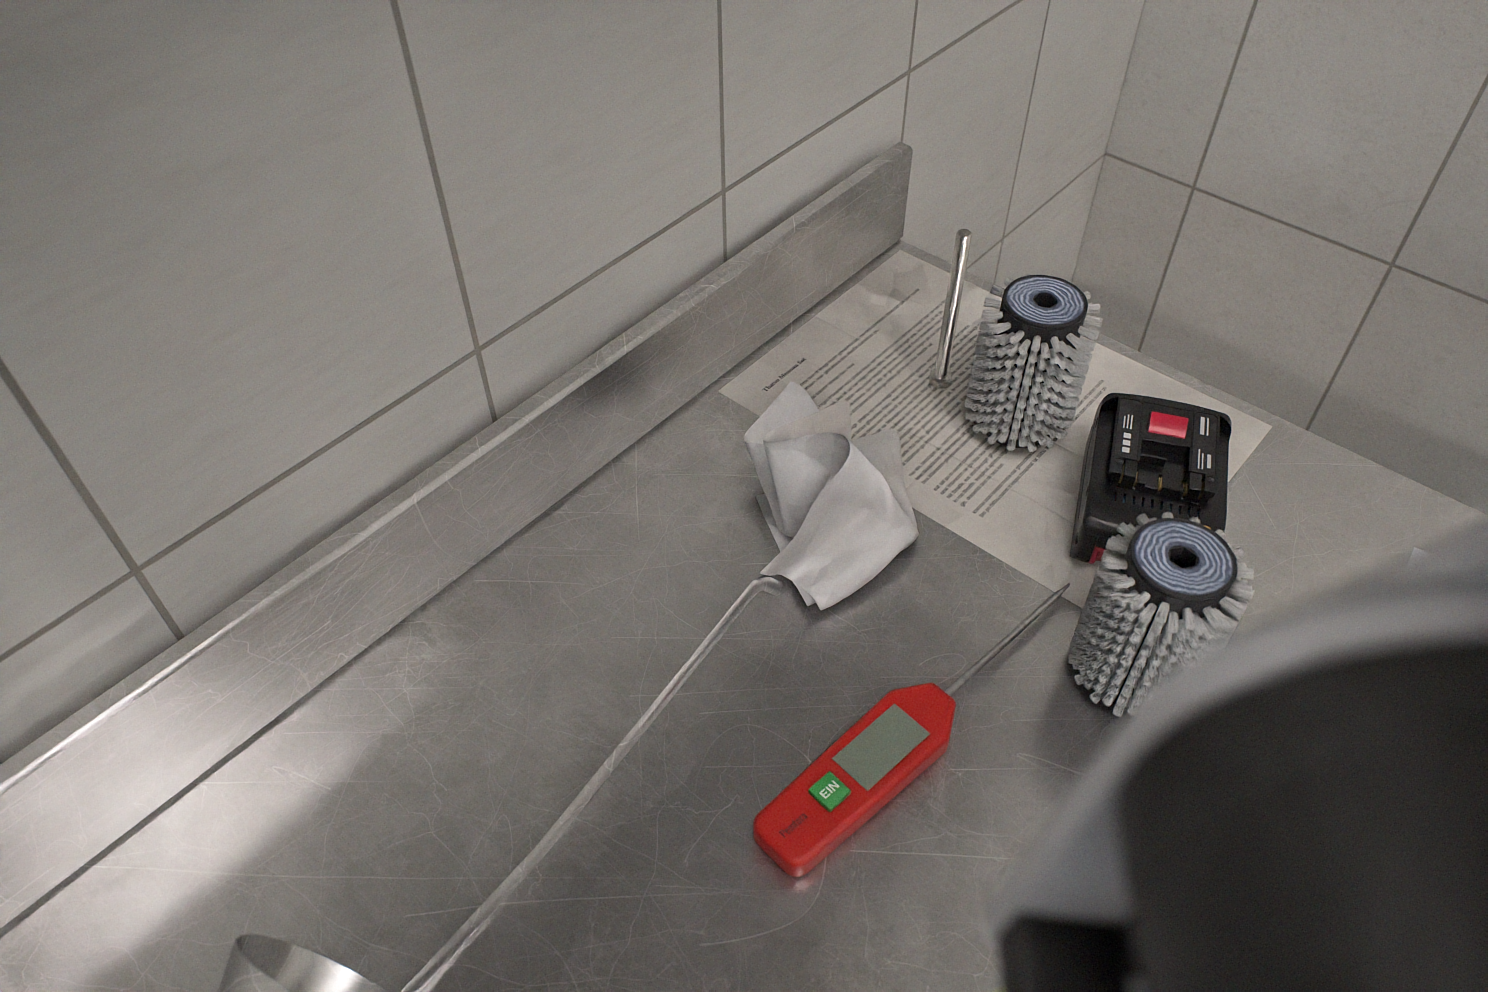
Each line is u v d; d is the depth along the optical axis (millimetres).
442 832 550
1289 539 667
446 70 503
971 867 535
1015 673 607
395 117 495
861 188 785
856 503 629
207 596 548
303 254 493
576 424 667
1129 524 560
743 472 709
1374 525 674
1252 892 95
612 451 710
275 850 545
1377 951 85
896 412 743
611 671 611
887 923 518
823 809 537
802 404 704
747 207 735
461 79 511
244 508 538
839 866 536
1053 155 1084
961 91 879
